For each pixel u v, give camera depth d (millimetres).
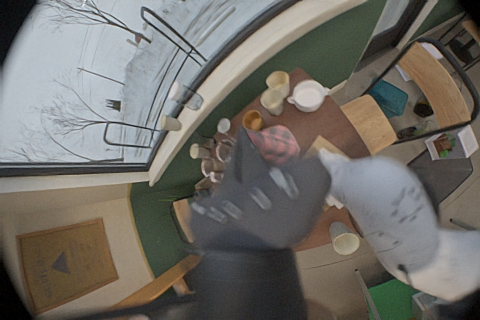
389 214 50
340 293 663
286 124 363
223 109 506
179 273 633
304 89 319
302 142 338
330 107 289
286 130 351
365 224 72
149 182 772
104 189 469
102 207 541
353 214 88
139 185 717
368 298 342
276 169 56
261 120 349
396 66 439
